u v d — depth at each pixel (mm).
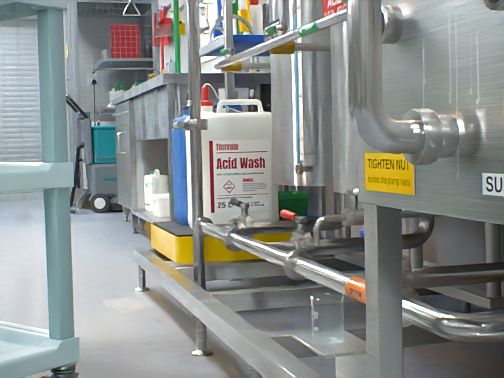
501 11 805
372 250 1135
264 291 2207
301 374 1407
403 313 1223
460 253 2619
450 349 2169
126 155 5577
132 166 5208
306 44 2099
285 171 2435
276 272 2753
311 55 2338
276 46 1988
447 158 916
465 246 2588
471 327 1096
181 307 2822
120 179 5931
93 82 7348
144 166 5307
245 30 4643
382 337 1132
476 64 852
